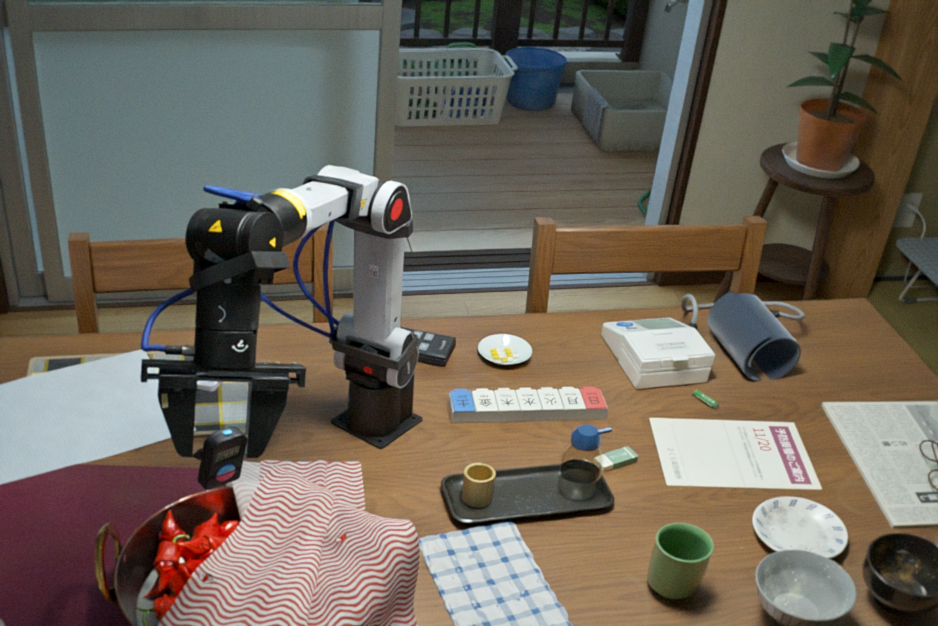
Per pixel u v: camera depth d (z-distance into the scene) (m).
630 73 4.314
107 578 1.264
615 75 4.306
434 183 3.711
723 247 1.902
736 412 1.636
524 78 4.226
